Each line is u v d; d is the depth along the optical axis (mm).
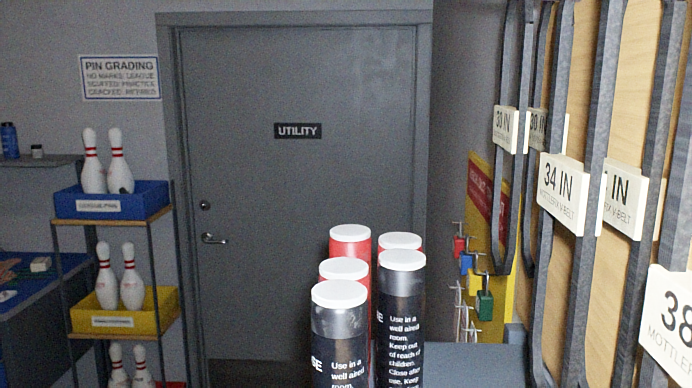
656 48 409
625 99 459
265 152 2651
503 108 600
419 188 2537
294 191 2691
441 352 774
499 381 702
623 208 389
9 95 2566
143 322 2447
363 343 483
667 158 391
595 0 526
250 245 2778
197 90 2597
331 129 2602
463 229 1445
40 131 2601
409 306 560
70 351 2492
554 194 422
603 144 356
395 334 568
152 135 2570
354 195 2677
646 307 276
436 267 2096
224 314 2887
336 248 651
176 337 2834
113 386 2730
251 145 2647
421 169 2514
